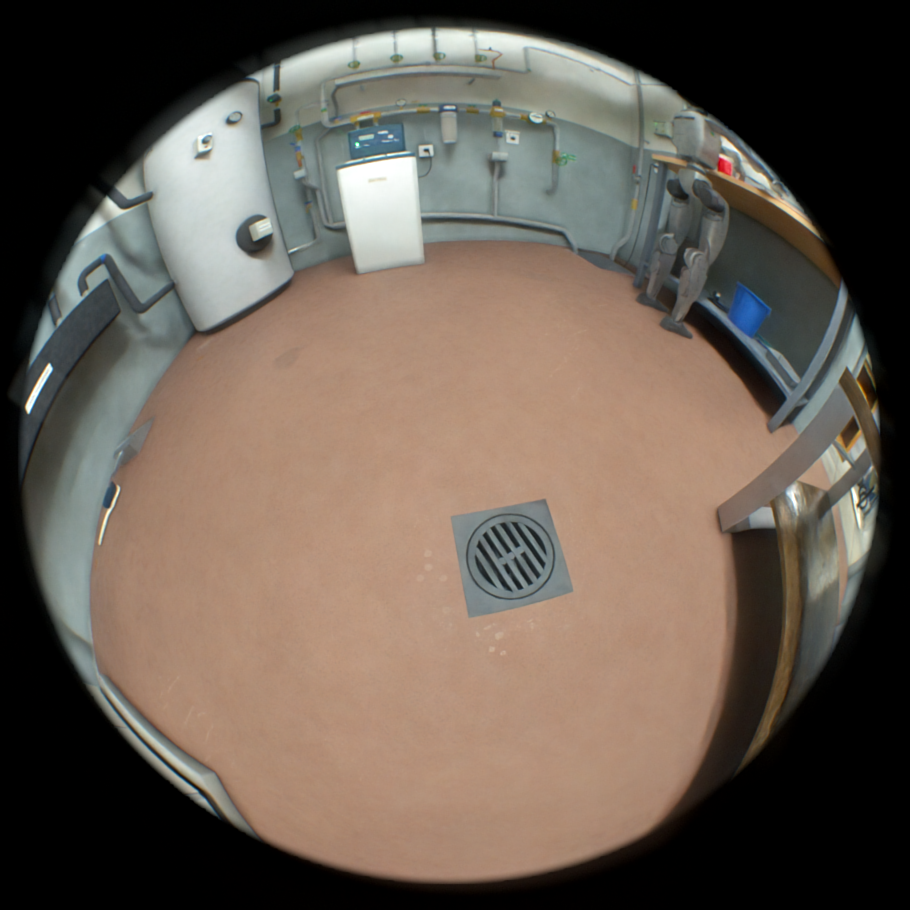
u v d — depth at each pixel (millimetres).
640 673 241
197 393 672
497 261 1139
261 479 462
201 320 872
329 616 326
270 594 337
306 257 1362
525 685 264
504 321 742
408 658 295
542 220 1363
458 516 414
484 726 230
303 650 291
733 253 532
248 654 271
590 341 687
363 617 328
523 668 279
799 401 341
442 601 342
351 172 643
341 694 256
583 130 621
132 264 354
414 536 398
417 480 452
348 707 244
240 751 137
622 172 871
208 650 256
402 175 711
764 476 238
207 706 179
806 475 354
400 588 353
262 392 618
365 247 996
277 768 138
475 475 453
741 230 368
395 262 1098
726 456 443
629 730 181
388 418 533
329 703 245
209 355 832
